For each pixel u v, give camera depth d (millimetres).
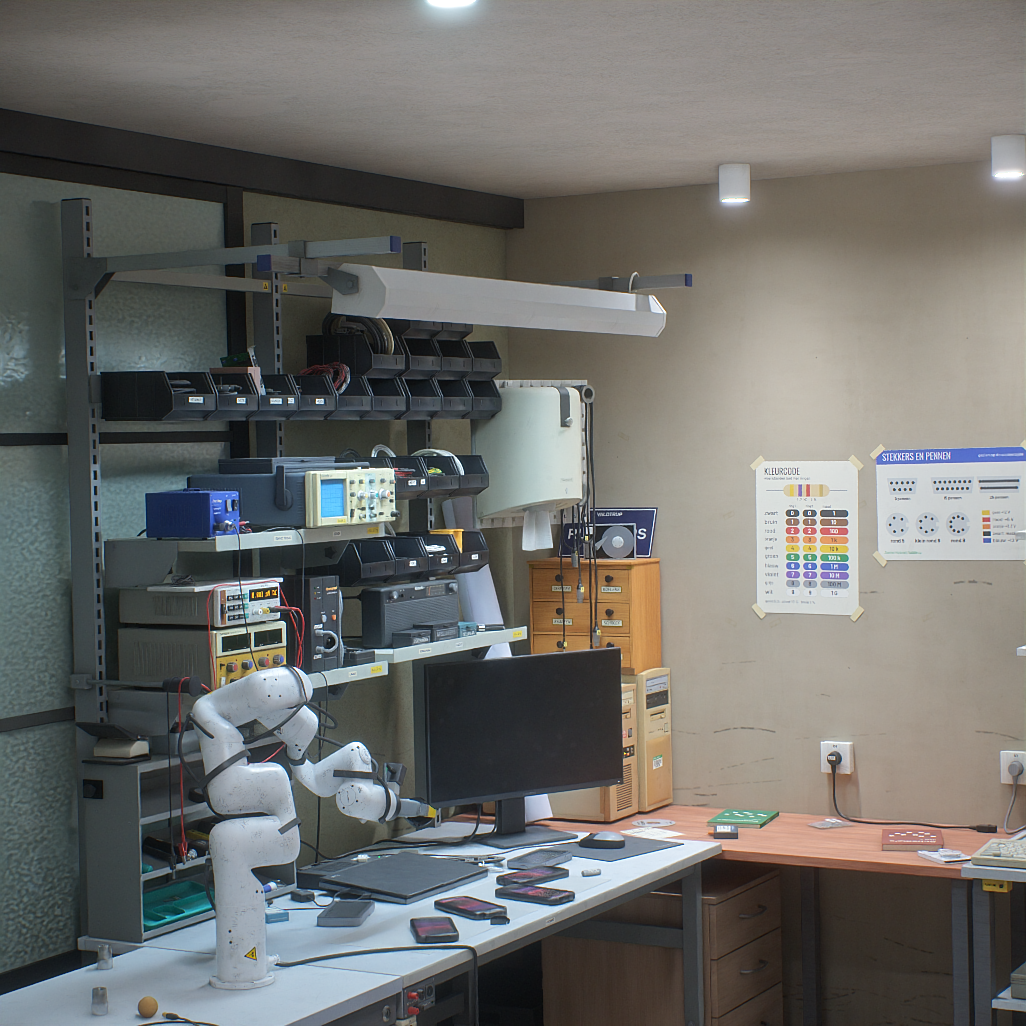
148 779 4872
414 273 4604
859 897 6078
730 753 6249
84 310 4714
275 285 5336
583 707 5799
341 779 4649
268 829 4268
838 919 6110
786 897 6183
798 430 6111
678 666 6317
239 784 4288
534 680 5708
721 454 6226
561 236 6447
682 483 6289
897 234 5951
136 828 4637
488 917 4792
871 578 6024
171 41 3857
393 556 5404
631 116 4873
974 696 5897
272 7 3575
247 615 4728
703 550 6265
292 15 3645
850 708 6069
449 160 5567
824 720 6107
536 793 5718
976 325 5855
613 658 5853
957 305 5878
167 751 4787
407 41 3902
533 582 6305
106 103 4536
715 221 6208
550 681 5737
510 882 5133
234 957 4244
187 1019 3991
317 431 5679
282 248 4459
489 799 5634
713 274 6217
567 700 5769
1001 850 5221
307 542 4910
